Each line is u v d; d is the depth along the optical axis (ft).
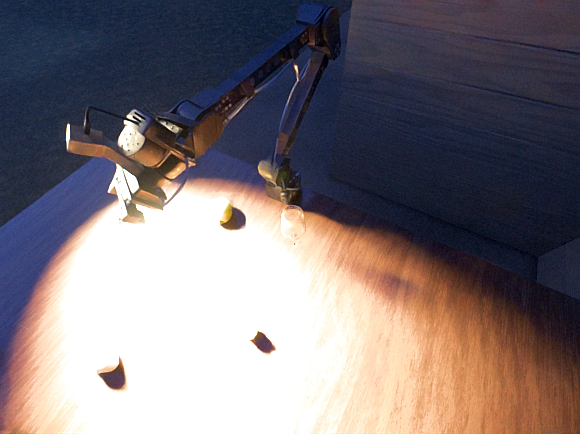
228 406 1.911
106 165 3.410
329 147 6.933
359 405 1.880
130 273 2.537
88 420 1.901
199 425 1.856
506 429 1.772
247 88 1.629
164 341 2.178
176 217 2.890
